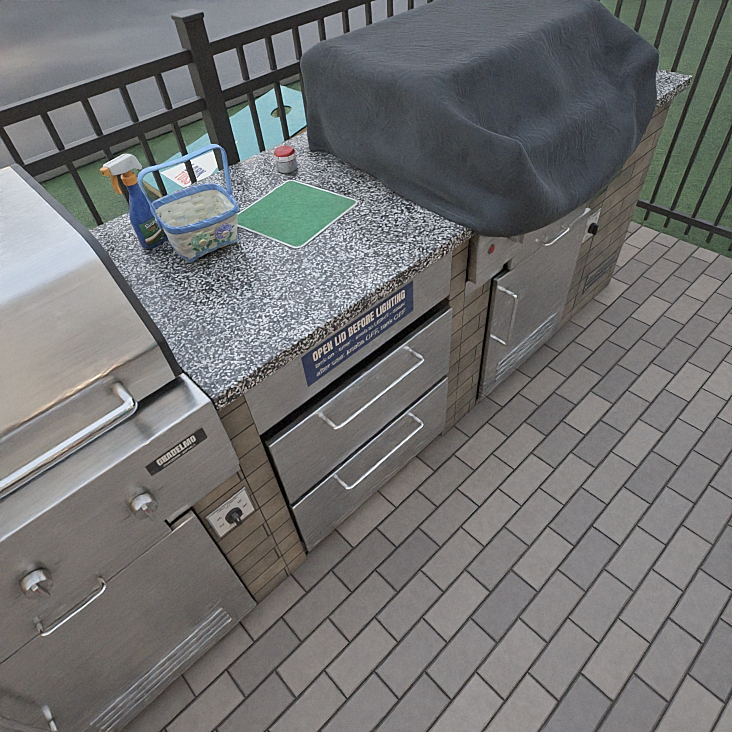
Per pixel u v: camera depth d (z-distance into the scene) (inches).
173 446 37.67
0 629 35.02
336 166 61.31
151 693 54.61
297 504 56.20
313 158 63.12
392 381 57.00
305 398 48.46
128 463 35.49
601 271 90.57
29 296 32.51
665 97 68.78
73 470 34.63
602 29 60.66
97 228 55.75
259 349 41.46
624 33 60.56
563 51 57.79
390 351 54.22
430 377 63.14
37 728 41.47
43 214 36.55
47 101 51.22
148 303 46.44
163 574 45.59
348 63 52.54
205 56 58.80
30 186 39.23
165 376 38.20
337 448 56.01
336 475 58.99
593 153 58.47
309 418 49.33
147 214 50.17
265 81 65.99
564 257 73.56
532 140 53.31
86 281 34.10
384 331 52.10
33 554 33.76
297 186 58.57
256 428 45.78
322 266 48.28
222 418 41.88
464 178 50.70
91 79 53.25
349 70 52.41
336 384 65.51
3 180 39.84
